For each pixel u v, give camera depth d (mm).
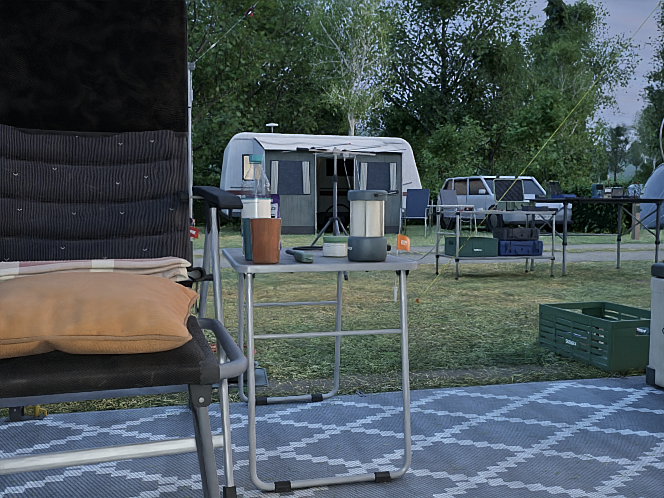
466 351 2753
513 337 3016
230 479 1325
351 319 3517
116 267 1144
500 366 2478
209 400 913
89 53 1625
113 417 1868
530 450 1623
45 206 1586
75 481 1432
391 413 1912
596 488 1399
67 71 1607
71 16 1605
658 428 1782
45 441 1677
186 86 1734
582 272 6143
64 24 1601
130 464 1529
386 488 1399
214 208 1468
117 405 1994
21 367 803
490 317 3608
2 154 1575
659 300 2156
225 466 1333
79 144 1635
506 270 6018
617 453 1605
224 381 1373
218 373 848
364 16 22014
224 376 855
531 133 24742
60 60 1602
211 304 4048
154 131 1696
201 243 10306
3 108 1566
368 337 3023
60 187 1601
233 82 19855
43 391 787
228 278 5519
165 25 1678
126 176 1657
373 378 2316
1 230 1541
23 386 779
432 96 34701
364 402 2020
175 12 1693
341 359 2554
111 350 819
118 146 1663
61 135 1622
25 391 780
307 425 1807
